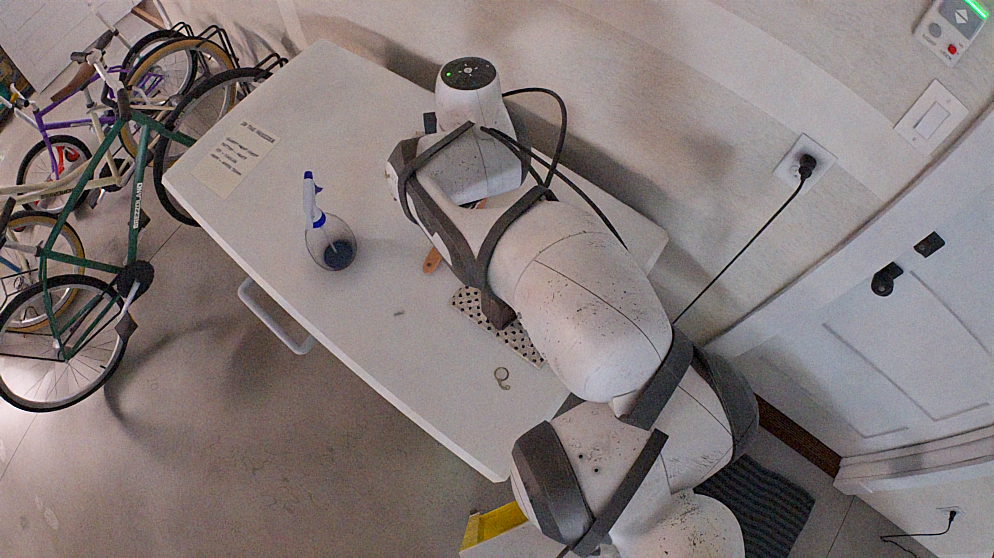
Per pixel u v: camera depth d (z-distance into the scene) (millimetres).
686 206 1012
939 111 429
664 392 320
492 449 755
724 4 588
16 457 1412
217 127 1056
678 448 312
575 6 781
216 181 984
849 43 484
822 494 1416
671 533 293
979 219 531
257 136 1036
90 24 2545
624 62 818
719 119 770
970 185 441
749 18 577
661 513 308
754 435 328
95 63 1020
